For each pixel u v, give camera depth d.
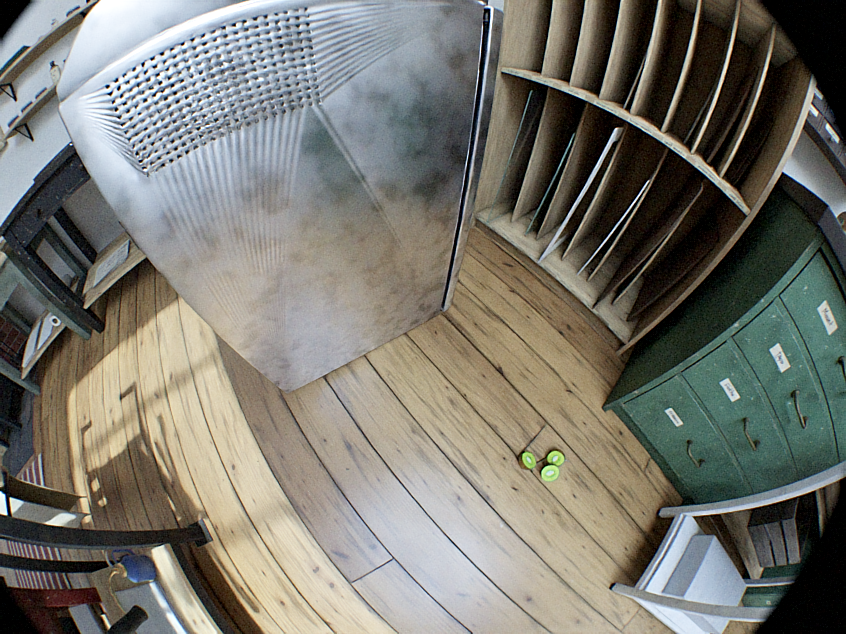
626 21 0.250
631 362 0.759
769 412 0.163
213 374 0.831
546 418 0.732
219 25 0.123
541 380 0.803
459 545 0.545
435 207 0.512
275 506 0.604
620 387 0.697
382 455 0.700
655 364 0.552
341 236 0.447
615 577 0.384
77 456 0.544
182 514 0.542
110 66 0.079
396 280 0.631
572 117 0.782
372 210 0.439
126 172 0.175
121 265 0.922
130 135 0.151
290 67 0.204
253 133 0.245
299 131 0.275
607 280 0.923
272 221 0.353
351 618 0.415
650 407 0.534
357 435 0.732
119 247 0.985
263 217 0.340
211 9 0.107
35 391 0.616
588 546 0.479
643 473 0.574
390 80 0.273
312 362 0.702
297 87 0.228
